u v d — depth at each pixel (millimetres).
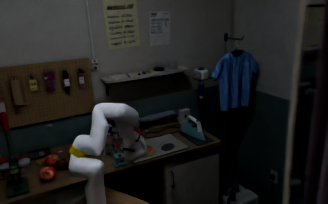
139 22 2444
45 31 2166
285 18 2312
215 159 2406
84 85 2330
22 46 2129
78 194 1969
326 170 698
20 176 1914
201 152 2326
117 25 2370
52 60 2235
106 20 2325
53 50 2220
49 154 2248
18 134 2267
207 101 2942
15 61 2135
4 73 2109
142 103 2642
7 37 2078
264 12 2480
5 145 2249
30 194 1817
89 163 1468
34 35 2143
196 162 2329
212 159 2392
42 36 2166
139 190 2853
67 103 2343
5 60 2108
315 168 761
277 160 2643
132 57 2494
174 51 2647
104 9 2298
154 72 2485
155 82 2644
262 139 2758
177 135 2483
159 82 2661
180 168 2277
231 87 2512
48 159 2057
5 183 1949
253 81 2726
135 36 2456
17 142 2279
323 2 2034
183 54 2693
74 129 2439
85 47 2311
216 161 2416
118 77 2334
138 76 2379
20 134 2273
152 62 2583
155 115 2643
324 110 708
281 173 2631
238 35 2796
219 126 3088
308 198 803
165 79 2679
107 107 1563
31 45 2151
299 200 2514
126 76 2353
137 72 2518
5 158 2193
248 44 2701
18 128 2256
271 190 2744
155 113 2724
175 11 2555
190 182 2354
